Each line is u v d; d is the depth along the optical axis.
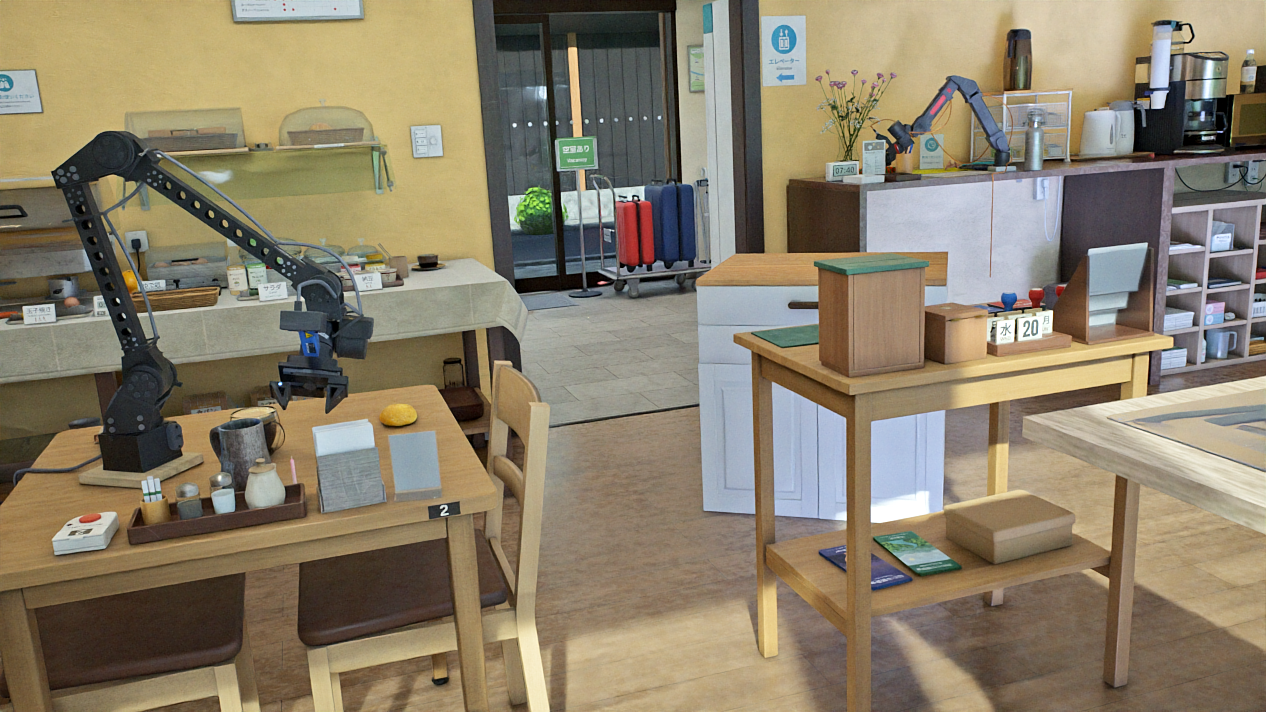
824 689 2.313
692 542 3.151
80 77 3.560
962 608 2.650
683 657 2.482
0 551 1.485
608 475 3.788
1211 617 2.538
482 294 3.427
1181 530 3.050
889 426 3.138
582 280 8.141
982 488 3.465
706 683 2.363
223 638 1.760
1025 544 2.237
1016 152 4.588
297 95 3.794
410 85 3.914
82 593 1.488
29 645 1.477
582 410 4.664
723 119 4.975
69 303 3.279
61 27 3.511
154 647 1.741
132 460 1.753
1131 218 4.571
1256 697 2.195
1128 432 1.288
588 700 2.319
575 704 2.306
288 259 1.751
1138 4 4.896
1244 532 3.013
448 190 4.040
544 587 2.898
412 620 1.831
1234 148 4.989
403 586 1.924
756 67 4.330
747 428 3.279
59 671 1.679
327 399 1.725
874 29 4.483
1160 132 4.768
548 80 7.673
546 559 3.084
